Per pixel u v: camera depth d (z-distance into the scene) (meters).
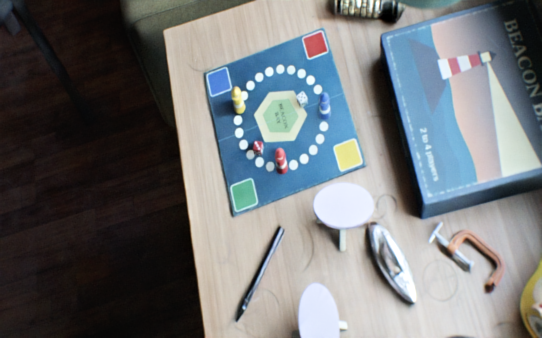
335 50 1.171
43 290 1.888
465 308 0.981
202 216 1.088
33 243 1.945
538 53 1.050
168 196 1.944
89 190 1.985
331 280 1.021
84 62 2.160
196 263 1.059
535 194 1.030
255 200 1.081
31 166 2.041
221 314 1.023
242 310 1.011
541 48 1.052
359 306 1.001
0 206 2.004
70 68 2.158
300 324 0.945
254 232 1.066
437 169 1.000
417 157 1.012
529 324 0.933
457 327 0.972
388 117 1.110
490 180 0.984
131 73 2.121
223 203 1.091
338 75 1.147
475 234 1.008
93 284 1.874
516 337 0.957
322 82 1.146
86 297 1.863
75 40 2.197
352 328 0.990
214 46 1.208
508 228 1.016
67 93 2.123
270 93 1.152
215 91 1.168
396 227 1.038
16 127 2.100
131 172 1.989
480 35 1.075
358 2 1.154
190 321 1.799
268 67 1.172
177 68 1.200
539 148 0.992
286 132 1.120
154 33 1.485
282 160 1.059
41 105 2.119
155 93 1.692
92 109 2.089
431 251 1.018
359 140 1.101
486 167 0.992
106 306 1.846
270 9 1.222
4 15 1.567
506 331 0.962
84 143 2.048
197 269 1.055
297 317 1.007
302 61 1.167
